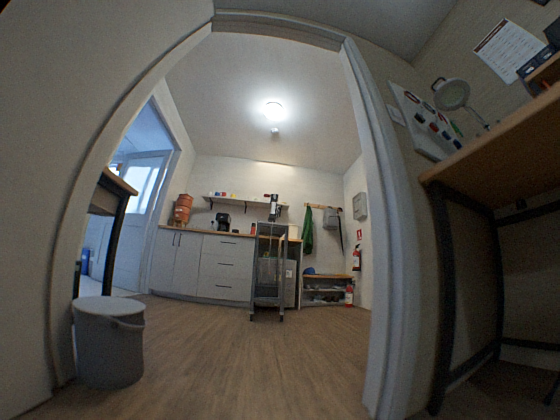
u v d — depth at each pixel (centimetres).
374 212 53.2
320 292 253.1
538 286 30.4
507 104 37.9
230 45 97.8
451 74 65.1
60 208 22.7
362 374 57.5
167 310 119.3
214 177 257.3
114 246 53.5
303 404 40.5
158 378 38.4
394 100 60.4
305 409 38.0
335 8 67.2
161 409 25.8
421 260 40.7
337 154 257.1
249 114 184.5
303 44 100.8
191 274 174.2
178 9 30.8
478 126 58.1
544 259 29.5
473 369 38.0
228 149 251.4
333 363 69.4
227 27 67.7
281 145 244.2
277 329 119.4
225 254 189.1
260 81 139.7
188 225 231.0
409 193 43.4
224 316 137.1
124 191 57.2
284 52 108.9
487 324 44.7
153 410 24.2
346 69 77.2
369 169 57.3
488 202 49.5
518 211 42.6
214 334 93.1
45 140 12.6
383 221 46.7
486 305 46.5
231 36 89.5
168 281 165.1
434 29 61.3
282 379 55.1
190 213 235.6
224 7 63.3
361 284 221.6
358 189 255.6
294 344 92.8
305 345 91.9
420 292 36.7
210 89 142.7
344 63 79.9
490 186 39.0
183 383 40.7
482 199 48.4
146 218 170.2
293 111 180.7
